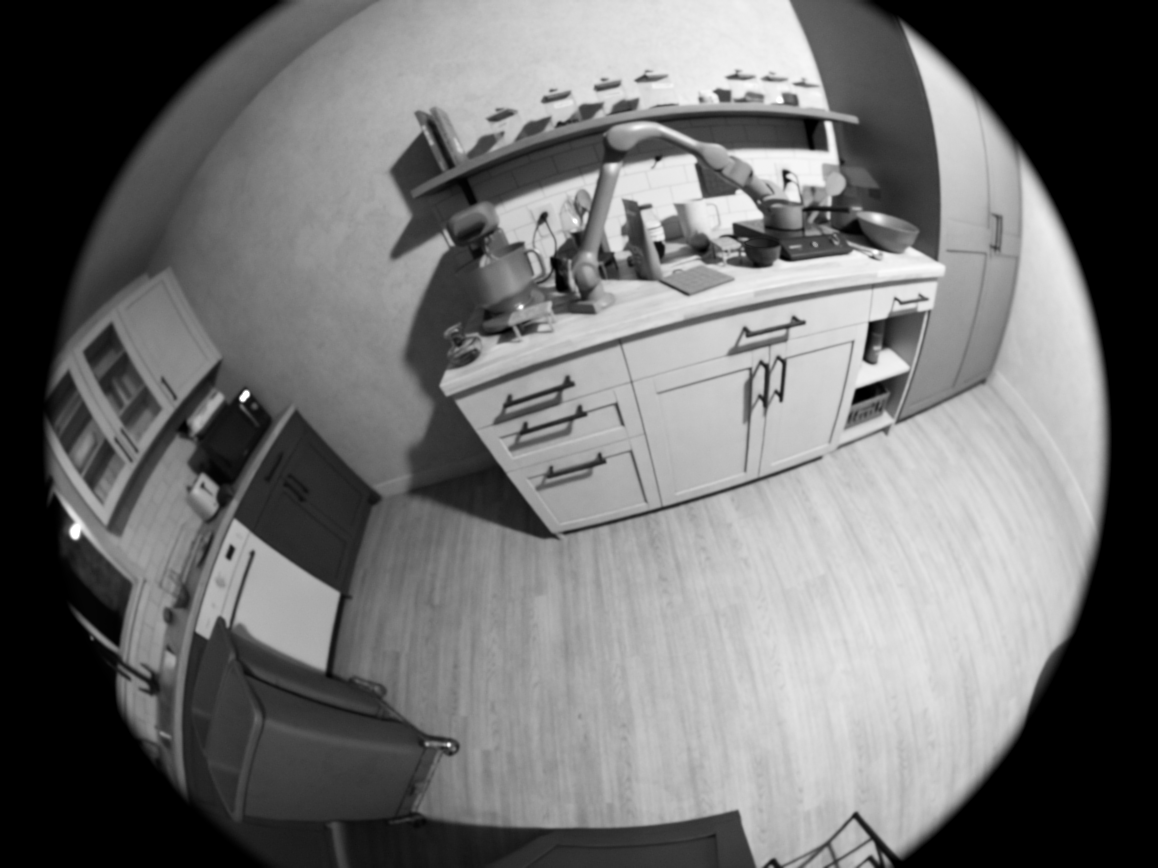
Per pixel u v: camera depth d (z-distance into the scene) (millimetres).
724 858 240
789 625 897
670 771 683
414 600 1448
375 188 862
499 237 919
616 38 531
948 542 738
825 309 730
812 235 725
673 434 1041
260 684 441
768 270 737
